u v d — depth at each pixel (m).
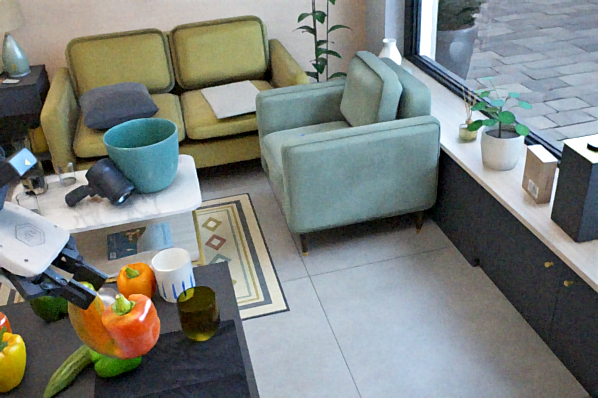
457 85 3.049
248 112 3.093
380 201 2.574
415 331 2.230
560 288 1.927
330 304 2.395
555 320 1.989
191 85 3.464
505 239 2.219
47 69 3.502
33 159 0.722
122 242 2.609
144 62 3.320
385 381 2.033
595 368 1.821
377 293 2.433
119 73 3.314
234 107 3.124
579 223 1.844
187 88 3.460
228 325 1.174
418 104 2.486
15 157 0.695
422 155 2.511
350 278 2.529
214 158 3.188
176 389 1.040
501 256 2.272
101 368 1.032
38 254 0.741
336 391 2.010
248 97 3.238
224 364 1.085
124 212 2.313
